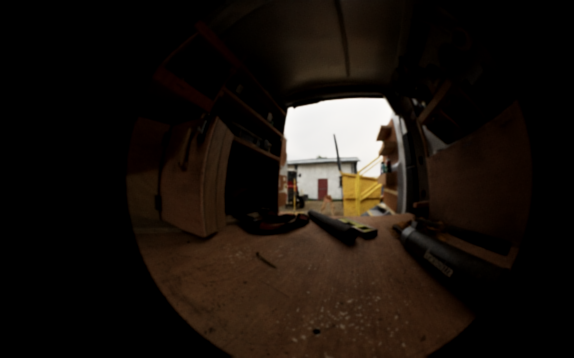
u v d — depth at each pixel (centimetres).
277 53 42.0
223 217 25.5
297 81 70.4
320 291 11.6
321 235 37.2
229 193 45.9
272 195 72.4
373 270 16.2
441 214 31.0
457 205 22.7
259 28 18.9
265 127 61.2
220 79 25.6
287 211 424.1
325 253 24.4
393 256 19.8
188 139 13.6
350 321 5.9
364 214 274.6
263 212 56.3
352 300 9.5
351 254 23.6
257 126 58.6
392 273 14.0
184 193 13.6
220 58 16.2
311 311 7.6
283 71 58.2
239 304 5.3
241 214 42.4
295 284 12.7
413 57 27.9
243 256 17.0
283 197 142.1
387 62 47.2
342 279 14.6
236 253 17.1
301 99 82.2
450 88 14.8
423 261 12.7
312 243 30.2
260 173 76.9
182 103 10.9
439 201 33.4
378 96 73.7
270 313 5.9
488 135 8.4
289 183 602.4
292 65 54.4
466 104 15.9
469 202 17.2
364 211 292.5
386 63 48.3
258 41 27.9
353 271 16.7
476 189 14.7
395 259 18.4
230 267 11.8
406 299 7.2
